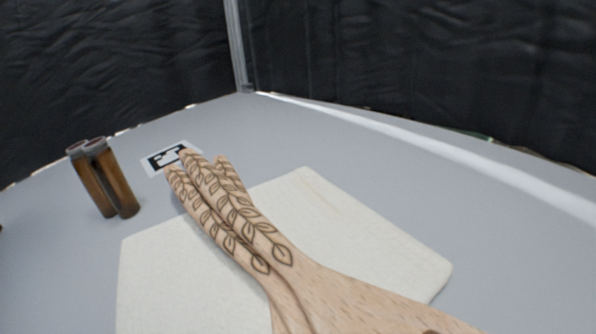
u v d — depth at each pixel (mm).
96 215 195
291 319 87
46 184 267
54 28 268
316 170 248
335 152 280
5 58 210
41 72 280
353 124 359
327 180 210
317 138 321
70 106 351
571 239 114
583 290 78
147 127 465
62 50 299
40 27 244
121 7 359
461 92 292
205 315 104
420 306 78
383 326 73
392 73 365
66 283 118
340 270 127
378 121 366
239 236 129
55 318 91
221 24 568
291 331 83
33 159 314
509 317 87
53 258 137
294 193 198
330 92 483
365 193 207
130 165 297
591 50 132
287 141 319
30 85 269
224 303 112
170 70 510
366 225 158
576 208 139
